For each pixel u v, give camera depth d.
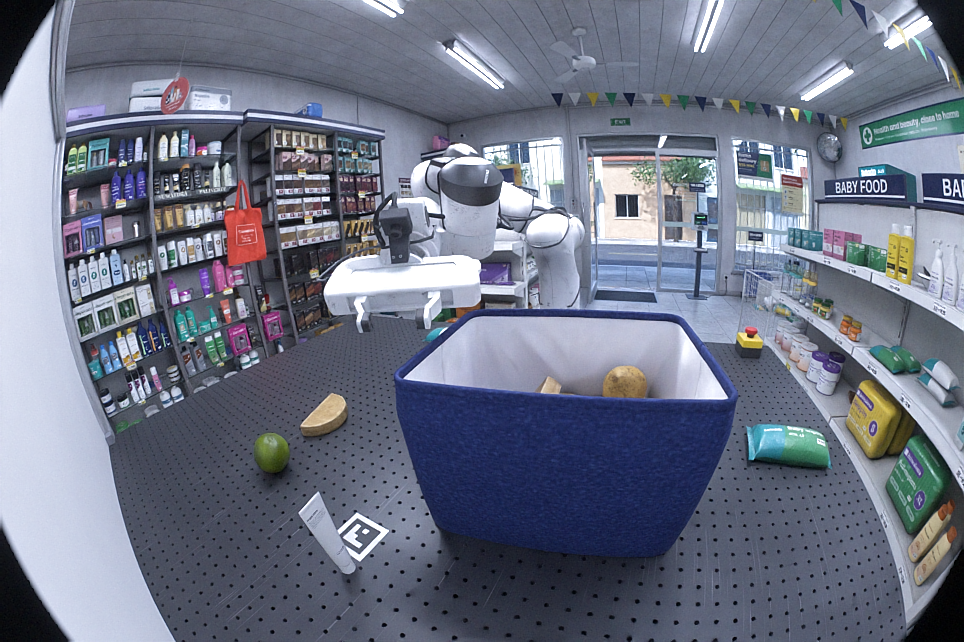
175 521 0.292
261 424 0.610
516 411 0.277
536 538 0.322
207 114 1.421
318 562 0.306
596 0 1.616
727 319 3.118
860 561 0.116
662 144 4.045
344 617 0.234
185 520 0.303
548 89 3.661
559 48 1.971
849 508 0.205
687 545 0.293
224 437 0.544
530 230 0.753
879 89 0.901
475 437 0.297
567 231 0.738
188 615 0.151
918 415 0.240
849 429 0.597
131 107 0.872
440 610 0.258
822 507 0.241
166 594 0.160
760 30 1.316
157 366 1.576
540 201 0.851
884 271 0.530
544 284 0.846
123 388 1.275
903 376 0.373
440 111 4.383
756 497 0.322
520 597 0.272
